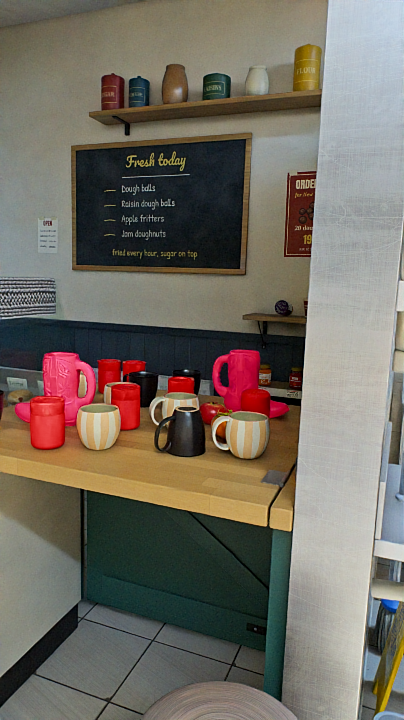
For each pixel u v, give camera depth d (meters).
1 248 3.355
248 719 0.776
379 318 0.770
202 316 2.910
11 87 3.158
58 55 3.011
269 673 0.948
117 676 1.697
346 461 0.818
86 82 2.970
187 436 1.091
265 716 0.784
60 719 1.526
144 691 1.639
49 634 1.762
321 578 0.860
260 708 0.798
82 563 1.916
